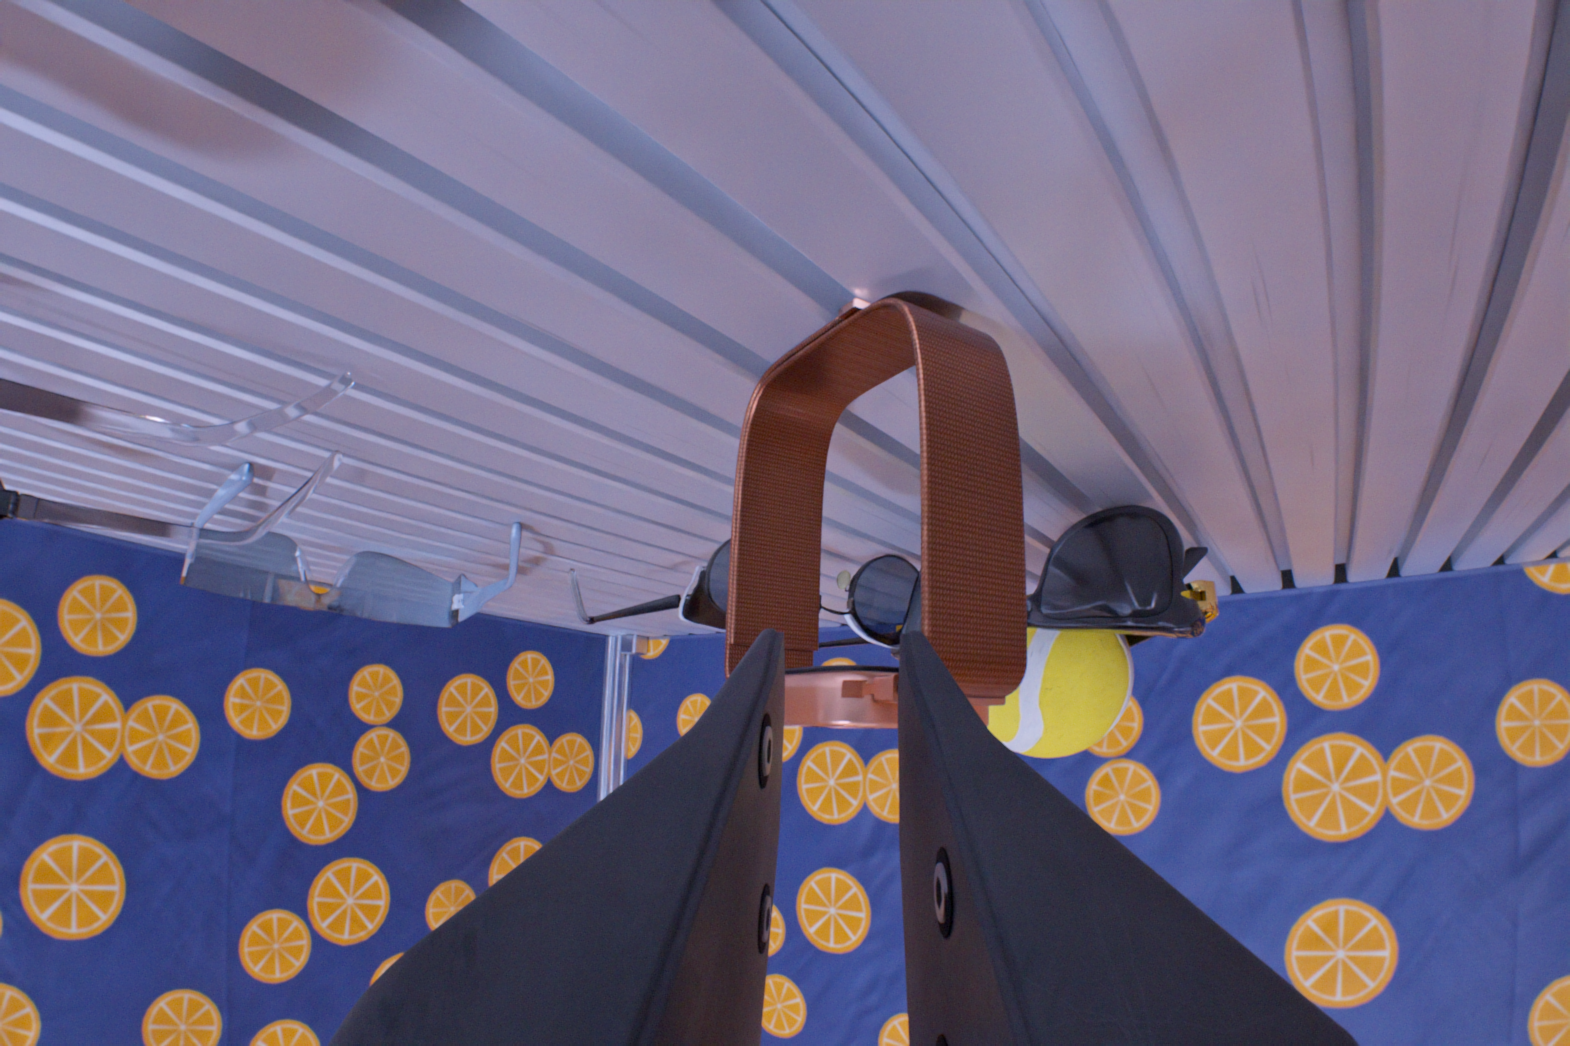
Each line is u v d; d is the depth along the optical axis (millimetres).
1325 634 429
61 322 152
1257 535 324
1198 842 444
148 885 393
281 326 163
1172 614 255
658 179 125
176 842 414
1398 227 115
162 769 416
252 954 438
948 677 92
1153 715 480
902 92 100
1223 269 135
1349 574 407
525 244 140
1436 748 377
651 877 58
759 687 90
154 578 430
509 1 84
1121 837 472
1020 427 218
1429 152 97
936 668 94
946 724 81
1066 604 283
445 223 129
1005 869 58
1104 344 168
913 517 325
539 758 671
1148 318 155
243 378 190
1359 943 373
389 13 85
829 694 131
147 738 412
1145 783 472
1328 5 87
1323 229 120
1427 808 371
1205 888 434
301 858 483
